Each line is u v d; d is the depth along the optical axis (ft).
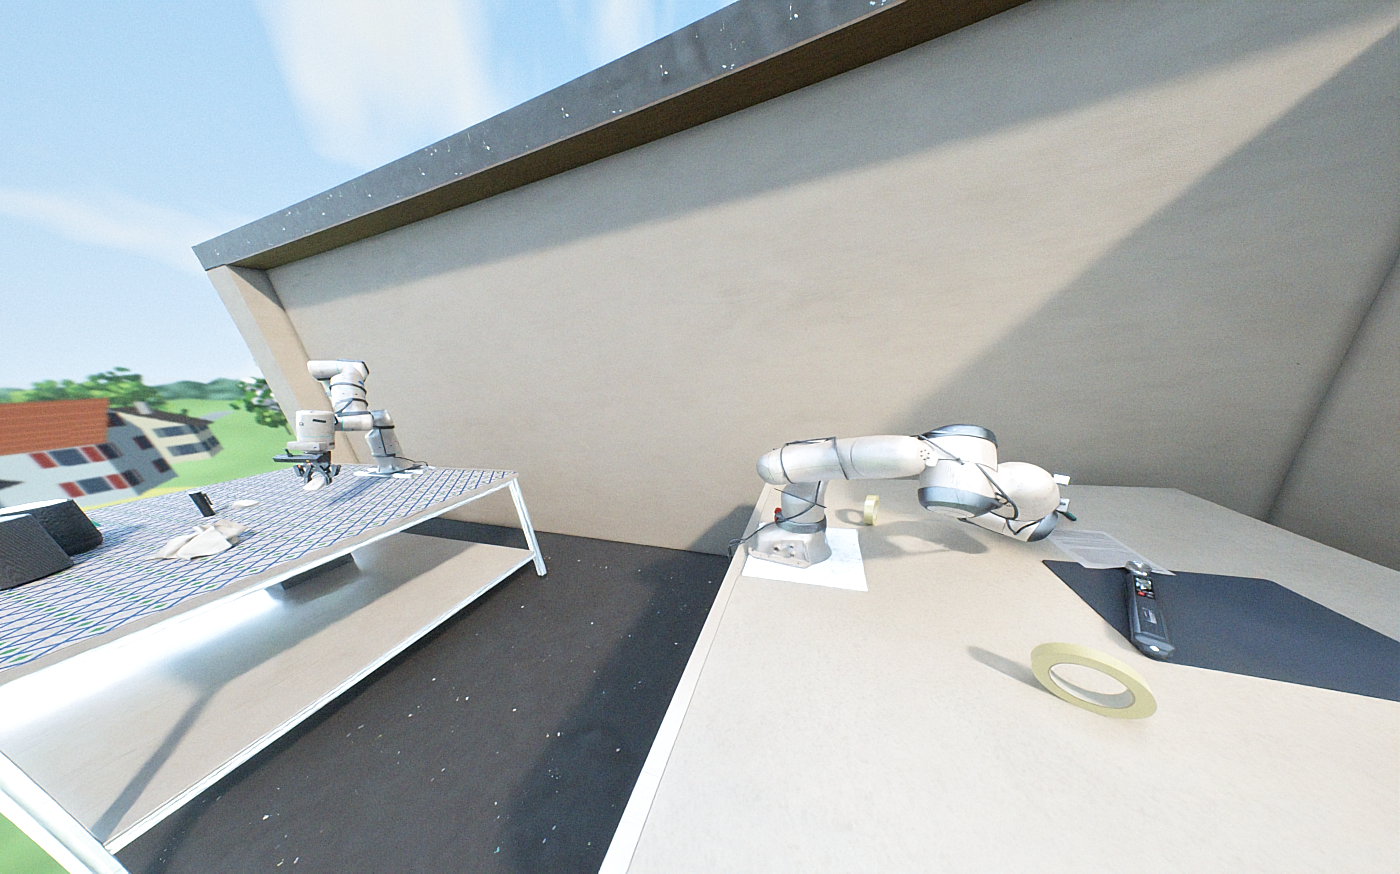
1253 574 2.533
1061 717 1.694
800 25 3.492
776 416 5.478
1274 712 1.677
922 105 3.793
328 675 3.974
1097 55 3.323
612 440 6.758
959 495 1.918
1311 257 3.299
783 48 3.587
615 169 5.071
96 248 25.409
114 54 23.700
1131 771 1.486
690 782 1.546
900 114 3.872
